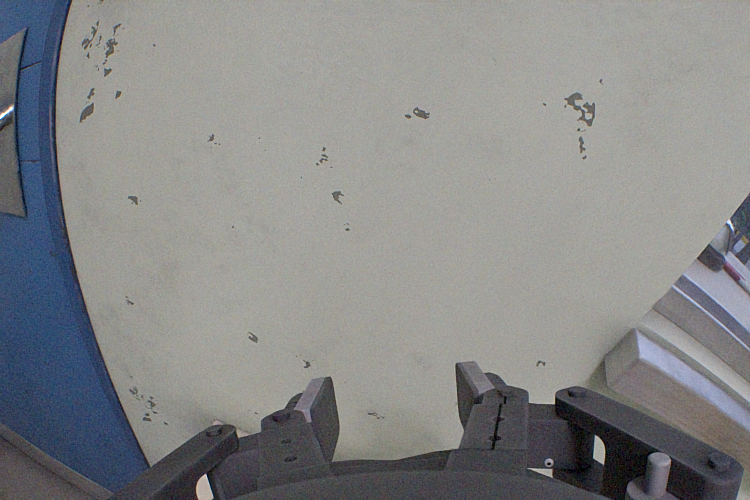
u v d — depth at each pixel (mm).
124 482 639
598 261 158
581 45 87
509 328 202
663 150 109
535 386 230
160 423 386
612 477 90
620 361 183
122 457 526
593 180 130
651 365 170
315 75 117
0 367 419
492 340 211
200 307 236
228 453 106
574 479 106
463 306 198
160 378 315
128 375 325
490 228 161
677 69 78
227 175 160
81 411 436
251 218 179
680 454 71
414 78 114
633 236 143
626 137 111
